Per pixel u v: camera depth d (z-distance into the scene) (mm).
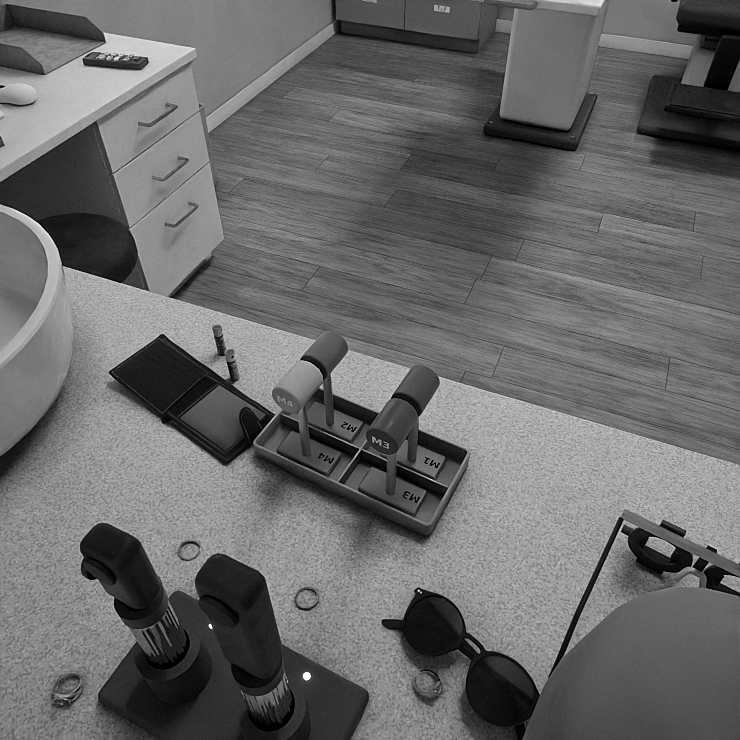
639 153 2979
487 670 506
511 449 685
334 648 542
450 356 2061
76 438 694
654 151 2993
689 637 222
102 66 1792
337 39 3958
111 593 401
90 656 537
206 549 604
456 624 534
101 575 370
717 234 2532
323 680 511
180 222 2012
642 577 586
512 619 559
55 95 1662
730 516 630
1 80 1726
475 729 499
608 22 3795
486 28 3822
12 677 525
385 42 3926
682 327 2158
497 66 3675
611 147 3018
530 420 712
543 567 592
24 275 785
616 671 226
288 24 3513
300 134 3101
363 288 2296
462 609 565
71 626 554
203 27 2871
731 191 2752
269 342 797
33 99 1618
